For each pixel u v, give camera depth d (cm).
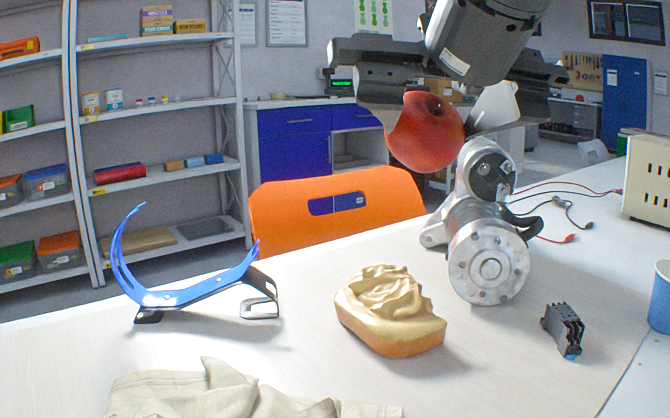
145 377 31.6
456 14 19.2
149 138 251.8
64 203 228.5
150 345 38.5
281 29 282.1
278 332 41.3
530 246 59.8
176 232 259.6
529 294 45.5
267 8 270.9
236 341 39.8
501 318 41.2
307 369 35.5
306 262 57.7
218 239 250.6
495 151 44.8
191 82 257.9
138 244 230.2
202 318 43.9
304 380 34.0
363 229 88.5
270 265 57.5
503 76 22.6
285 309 45.7
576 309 40.8
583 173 110.9
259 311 45.4
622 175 109.5
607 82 610.9
